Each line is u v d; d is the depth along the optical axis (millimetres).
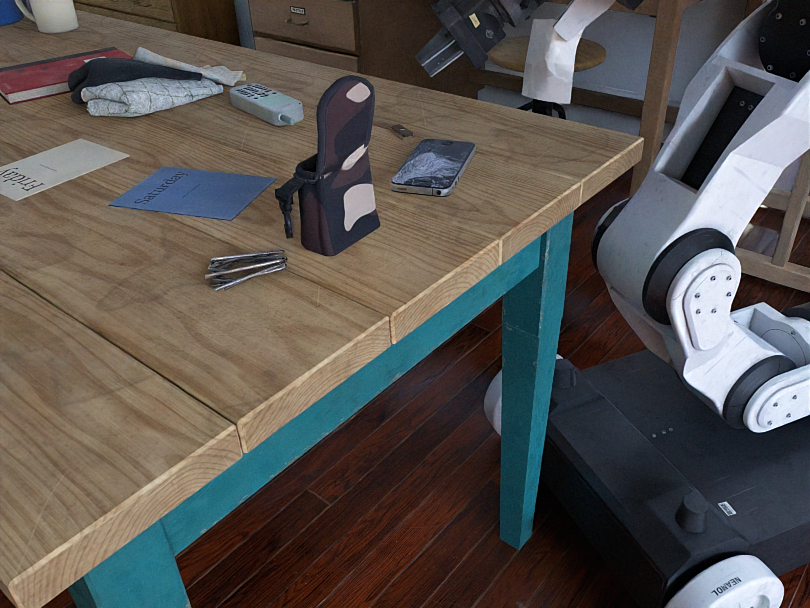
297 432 664
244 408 507
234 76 1143
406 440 1527
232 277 652
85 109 1046
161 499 462
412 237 703
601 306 1911
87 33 1423
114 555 527
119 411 509
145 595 567
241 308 610
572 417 1293
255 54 1260
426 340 788
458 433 1539
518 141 896
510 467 1193
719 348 1066
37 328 595
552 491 1320
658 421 1309
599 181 832
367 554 1295
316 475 1454
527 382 1069
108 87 997
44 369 550
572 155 855
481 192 781
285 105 961
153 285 645
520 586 1232
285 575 1265
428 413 1593
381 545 1310
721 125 972
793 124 874
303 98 1057
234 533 1342
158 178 833
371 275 647
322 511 1378
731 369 1139
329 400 686
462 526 1339
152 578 566
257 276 652
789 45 905
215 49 1296
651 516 1089
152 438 485
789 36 901
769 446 1250
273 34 2774
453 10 1031
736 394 1159
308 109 1017
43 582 412
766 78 890
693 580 1021
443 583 1242
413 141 907
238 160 873
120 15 3492
